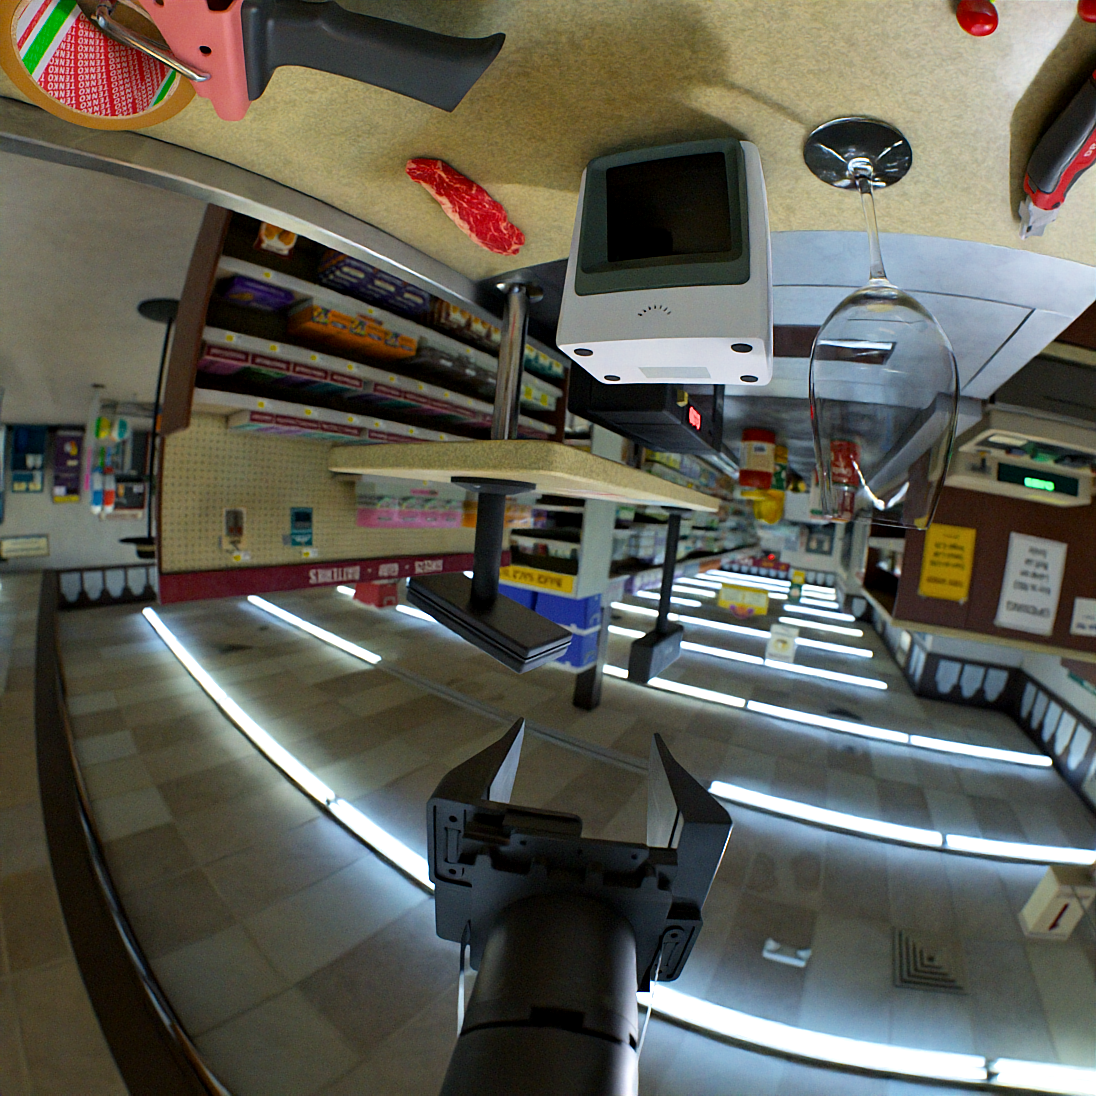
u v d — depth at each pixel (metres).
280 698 5.099
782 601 15.791
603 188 0.228
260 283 1.095
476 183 0.267
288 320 1.429
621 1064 0.079
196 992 1.361
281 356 1.239
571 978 0.105
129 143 0.142
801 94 0.135
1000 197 0.135
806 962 1.945
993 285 0.222
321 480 1.698
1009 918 1.668
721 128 0.181
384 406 1.830
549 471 0.320
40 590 4.741
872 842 3.029
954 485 0.863
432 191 0.265
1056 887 0.614
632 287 0.217
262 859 2.554
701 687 6.910
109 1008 0.656
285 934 1.986
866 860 2.814
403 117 0.192
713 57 0.128
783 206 0.241
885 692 6.731
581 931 0.124
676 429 0.518
